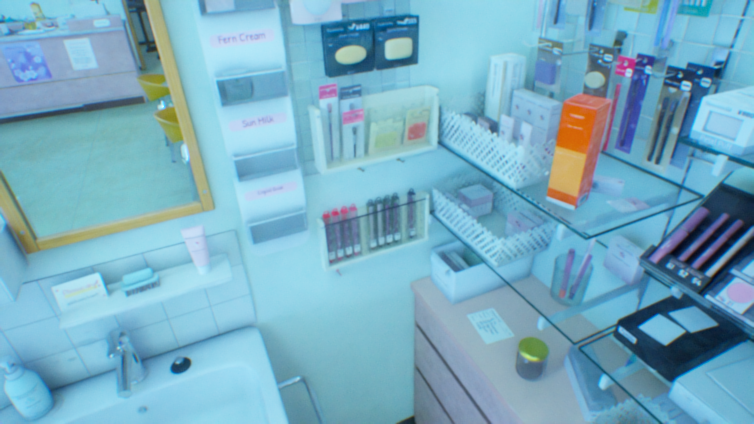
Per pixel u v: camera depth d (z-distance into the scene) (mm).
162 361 1103
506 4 1078
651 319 823
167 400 1061
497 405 1096
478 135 957
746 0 669
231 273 998
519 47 1153
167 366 1089
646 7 820
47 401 985
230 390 1116
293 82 936
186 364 1083
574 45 1041
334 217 1149
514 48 1148
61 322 887
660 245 773
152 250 991
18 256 857
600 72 924
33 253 894
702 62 798
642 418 924
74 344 1015
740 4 725
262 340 1152
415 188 1226
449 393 1358
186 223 998
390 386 1604
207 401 1106
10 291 790
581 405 992
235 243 1066
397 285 1376
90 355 1044
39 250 880
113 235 943
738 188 796
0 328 929
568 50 1060
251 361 1092
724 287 669
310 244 1167
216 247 1050
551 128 1001
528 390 1044
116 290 964
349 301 1322
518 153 852
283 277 1180
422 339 1454
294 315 1258
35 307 939
